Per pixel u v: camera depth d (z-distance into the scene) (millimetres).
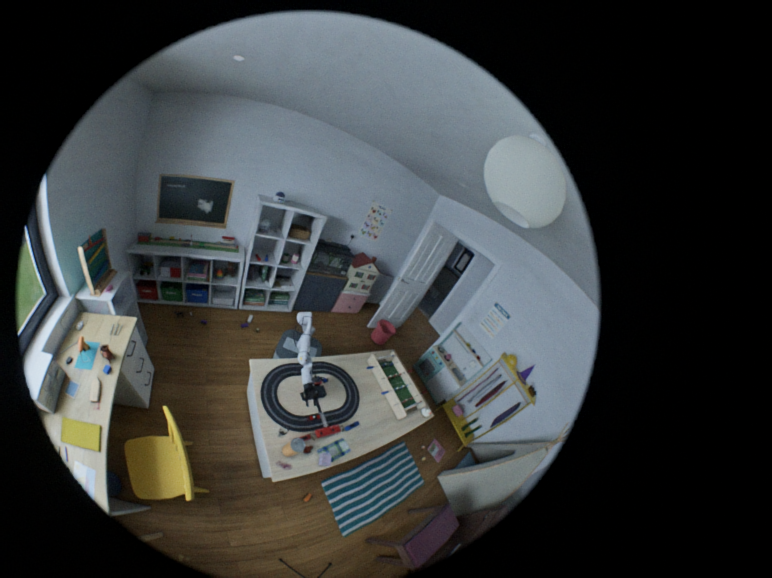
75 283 770
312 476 1243
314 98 1037
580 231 322
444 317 3899
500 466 856
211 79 757
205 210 1954
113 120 545
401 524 882
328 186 2204
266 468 1009
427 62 257
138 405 1114
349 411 1318
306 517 918
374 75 508
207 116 1249
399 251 3263
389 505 1064
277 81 818
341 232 2712
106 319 928
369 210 2575
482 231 2015
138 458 611
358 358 1814
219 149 1554
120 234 1380
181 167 1529
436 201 2713
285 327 2614
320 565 535
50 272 530
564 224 459
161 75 502
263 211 2207
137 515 427
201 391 1544
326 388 1442
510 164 312
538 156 203
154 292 2003
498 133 403
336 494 1131
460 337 2259
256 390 1244
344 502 1075
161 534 398
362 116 1134
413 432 1822
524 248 1435
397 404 1395
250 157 1726
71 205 547
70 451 251
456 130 649
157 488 533
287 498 1032
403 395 1552
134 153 1103
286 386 1350
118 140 755
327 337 2728
